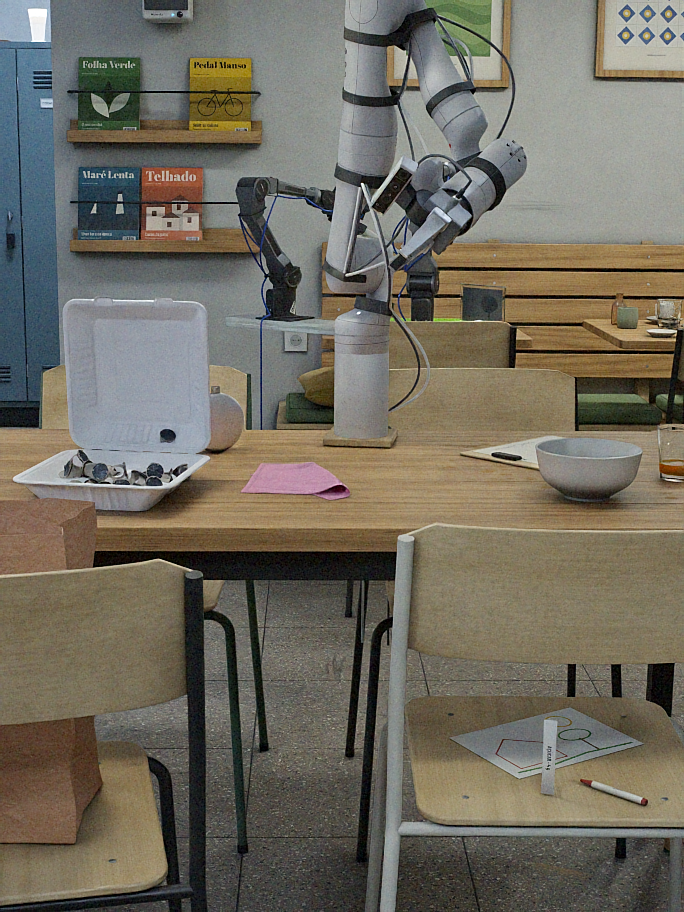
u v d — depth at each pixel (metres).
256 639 2.772
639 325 4.270
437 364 3.641
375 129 2.130
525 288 4.783
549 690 3.219
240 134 4.628
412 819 2.560
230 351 4.860
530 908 2.245
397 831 1.591
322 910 2.235
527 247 4.775
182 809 2.593
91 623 1.306
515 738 1.807
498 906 2.251
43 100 6.250
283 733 2.957
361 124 2.128
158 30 4.639
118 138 4.623
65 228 4.764
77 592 1.288
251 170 4.738
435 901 2.266
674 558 1.455
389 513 1.825
